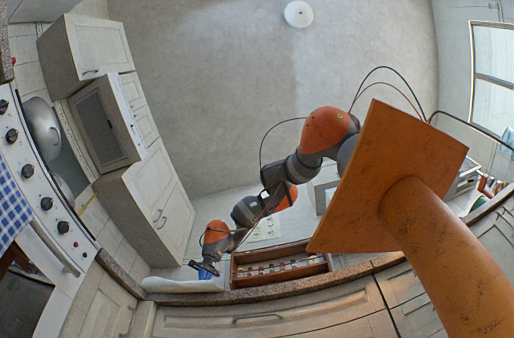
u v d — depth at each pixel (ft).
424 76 5.885
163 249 4.656
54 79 2.510
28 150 1.070
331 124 1.954
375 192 1.137
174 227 5.299
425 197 0.903
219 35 5.351
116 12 4.539
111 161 3.930
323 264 3.855
